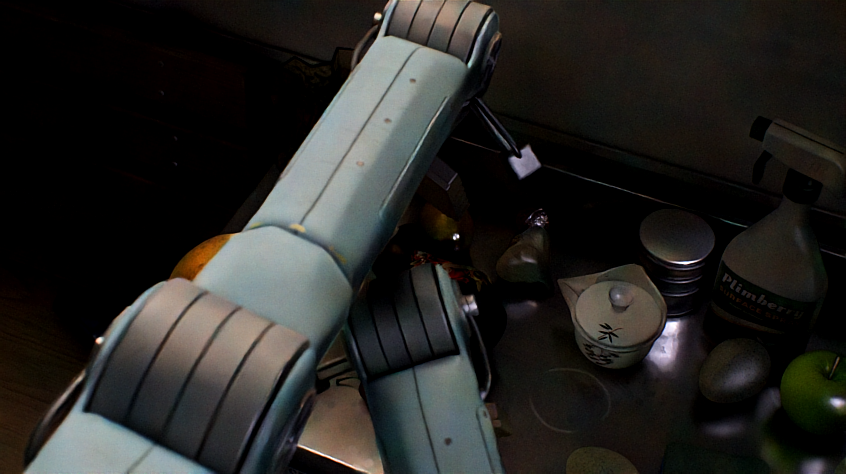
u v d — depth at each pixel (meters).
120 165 1.648
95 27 1.468
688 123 1.254
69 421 0.560
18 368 1.731
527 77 1.304
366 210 0.722
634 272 1.223
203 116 1.488
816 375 1.134
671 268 1.217
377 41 0.840
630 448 1.160
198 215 1.631
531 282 1.285
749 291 1.183
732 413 1.189
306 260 0.666
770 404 1.197
